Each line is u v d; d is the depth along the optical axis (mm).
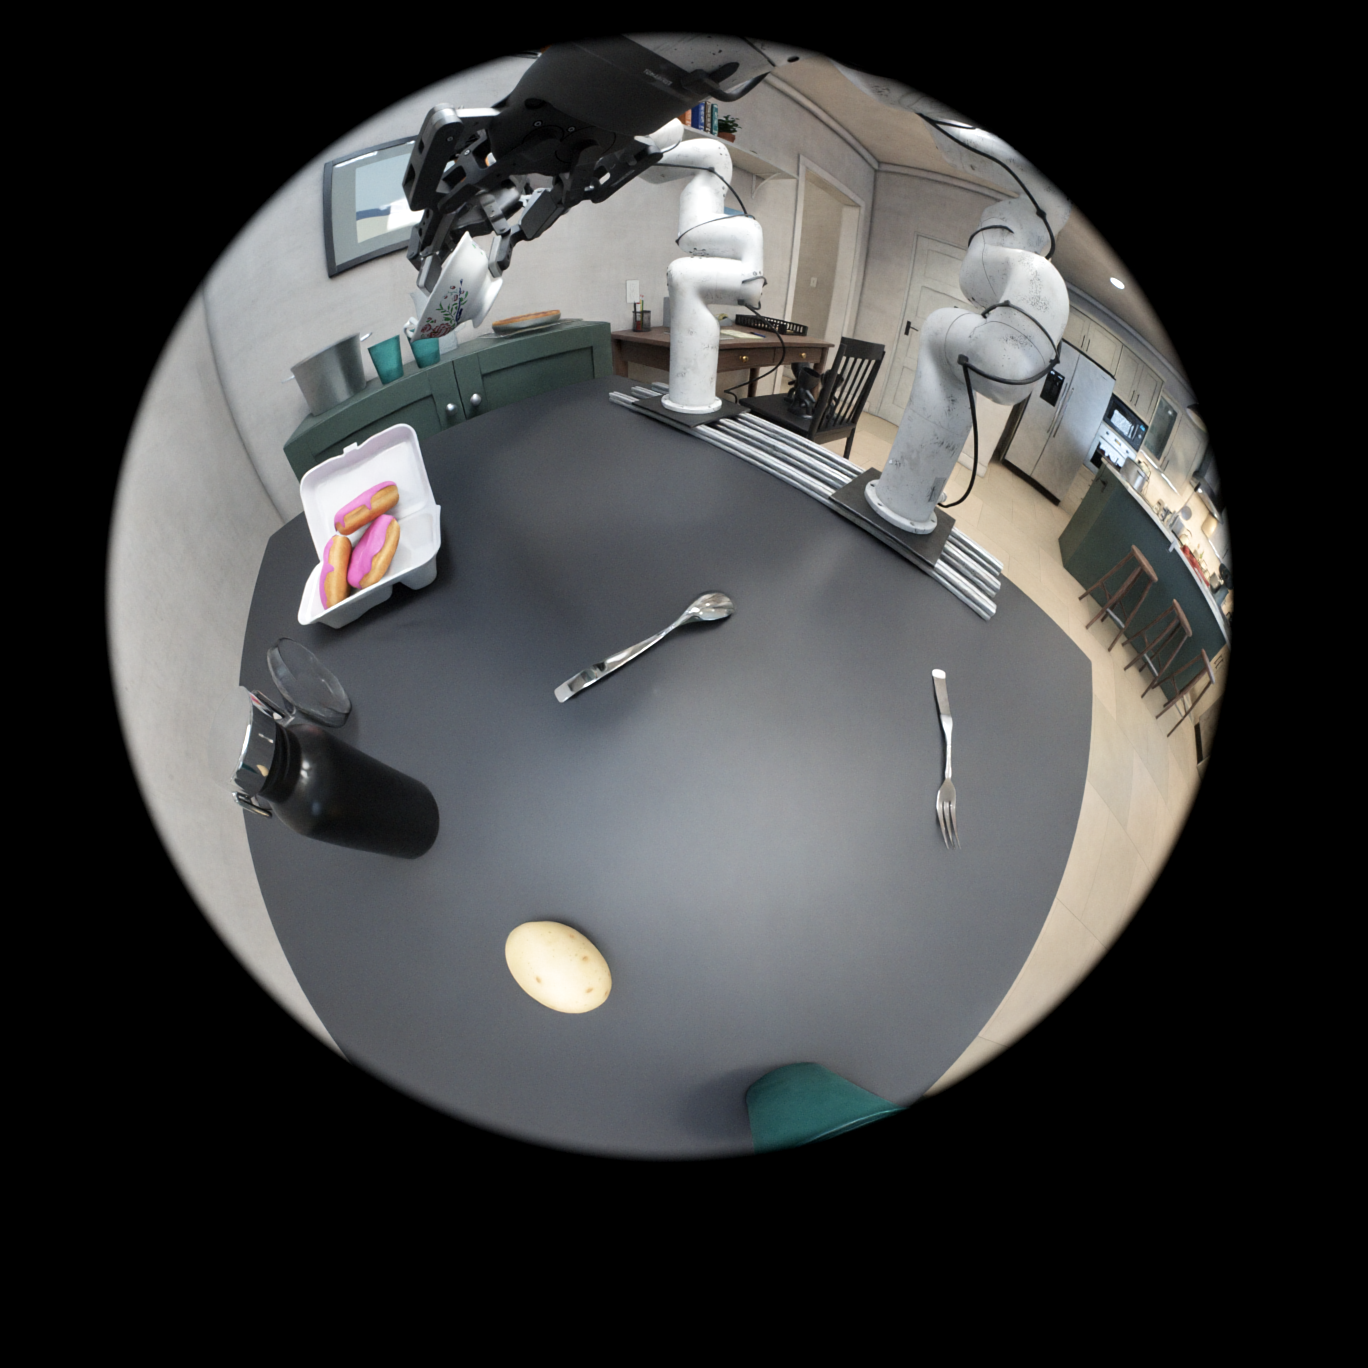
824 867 198
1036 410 1977
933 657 319
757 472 542
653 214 949
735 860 208
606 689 299
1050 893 113
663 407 659
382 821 146
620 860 207
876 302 2129
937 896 162
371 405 576
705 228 388
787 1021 112
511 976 134
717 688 302
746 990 136
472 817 216
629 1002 131
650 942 166
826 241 2071
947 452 331
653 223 987
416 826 178
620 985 140
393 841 154
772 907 182
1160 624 745
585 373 959
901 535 412
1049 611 1271
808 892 187
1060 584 1431
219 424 326
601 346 920
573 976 113
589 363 944
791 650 328
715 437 587
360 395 586
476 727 267
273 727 90
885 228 1516
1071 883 368
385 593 344
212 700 225
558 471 535
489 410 833
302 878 128
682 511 464
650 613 354
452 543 422
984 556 413
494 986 124
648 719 282
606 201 804
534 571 389
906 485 393
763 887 193
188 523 225
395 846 156
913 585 389
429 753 246
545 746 262
